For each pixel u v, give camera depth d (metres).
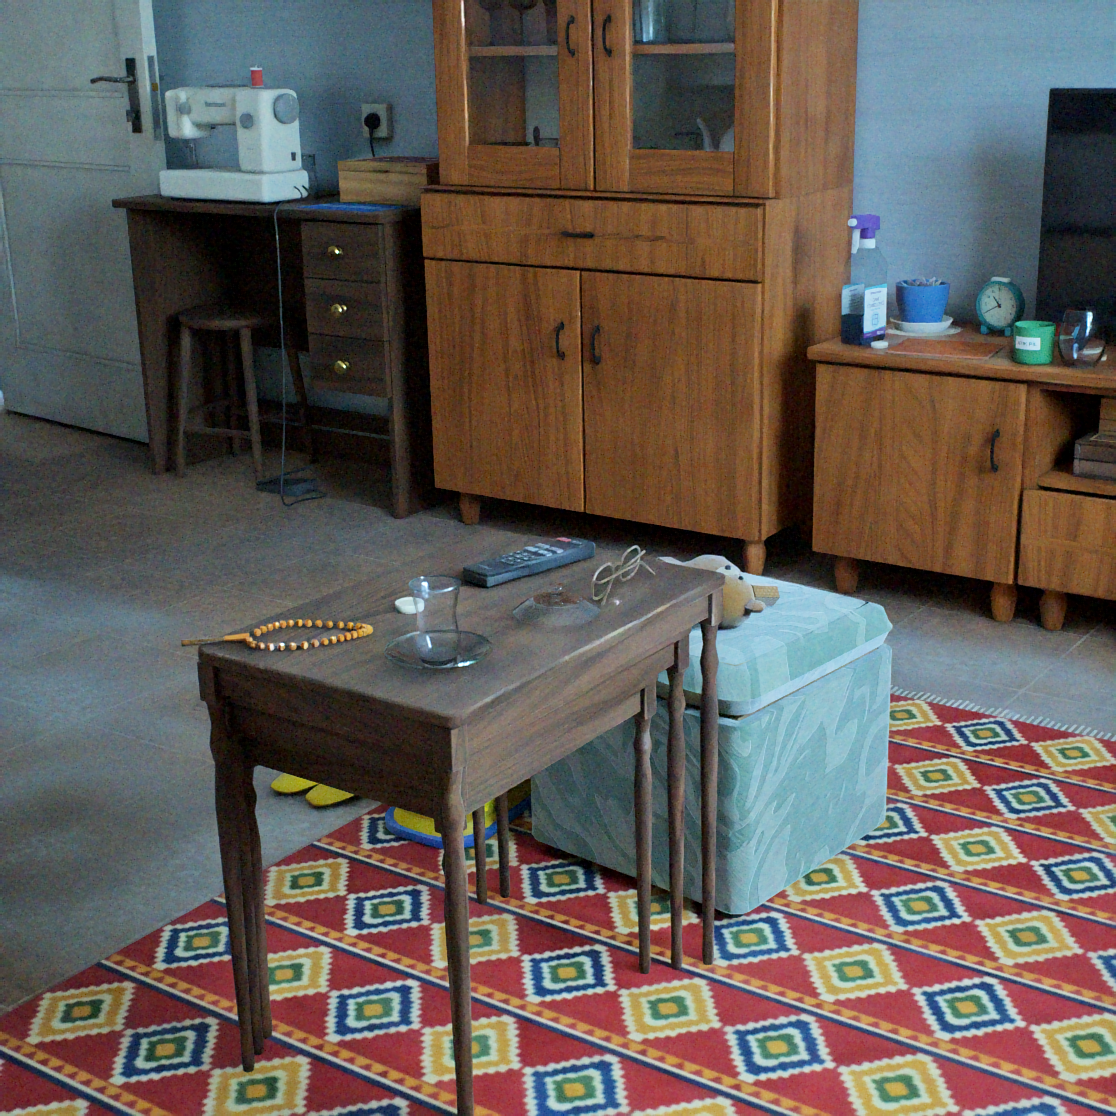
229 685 1.814
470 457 3.995
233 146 4.741
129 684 3.176
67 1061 2.005
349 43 4.410
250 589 3.699
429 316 3.956
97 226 4.923
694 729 2.214
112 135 4.744
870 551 3.448
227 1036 2.047
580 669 1.814
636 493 3.746
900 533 3.398
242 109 4.167
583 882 2.392
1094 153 3.181
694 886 2.282
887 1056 1.976
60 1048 2.031
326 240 4.074
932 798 2.622
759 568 3.695
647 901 2.126
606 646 1.826
